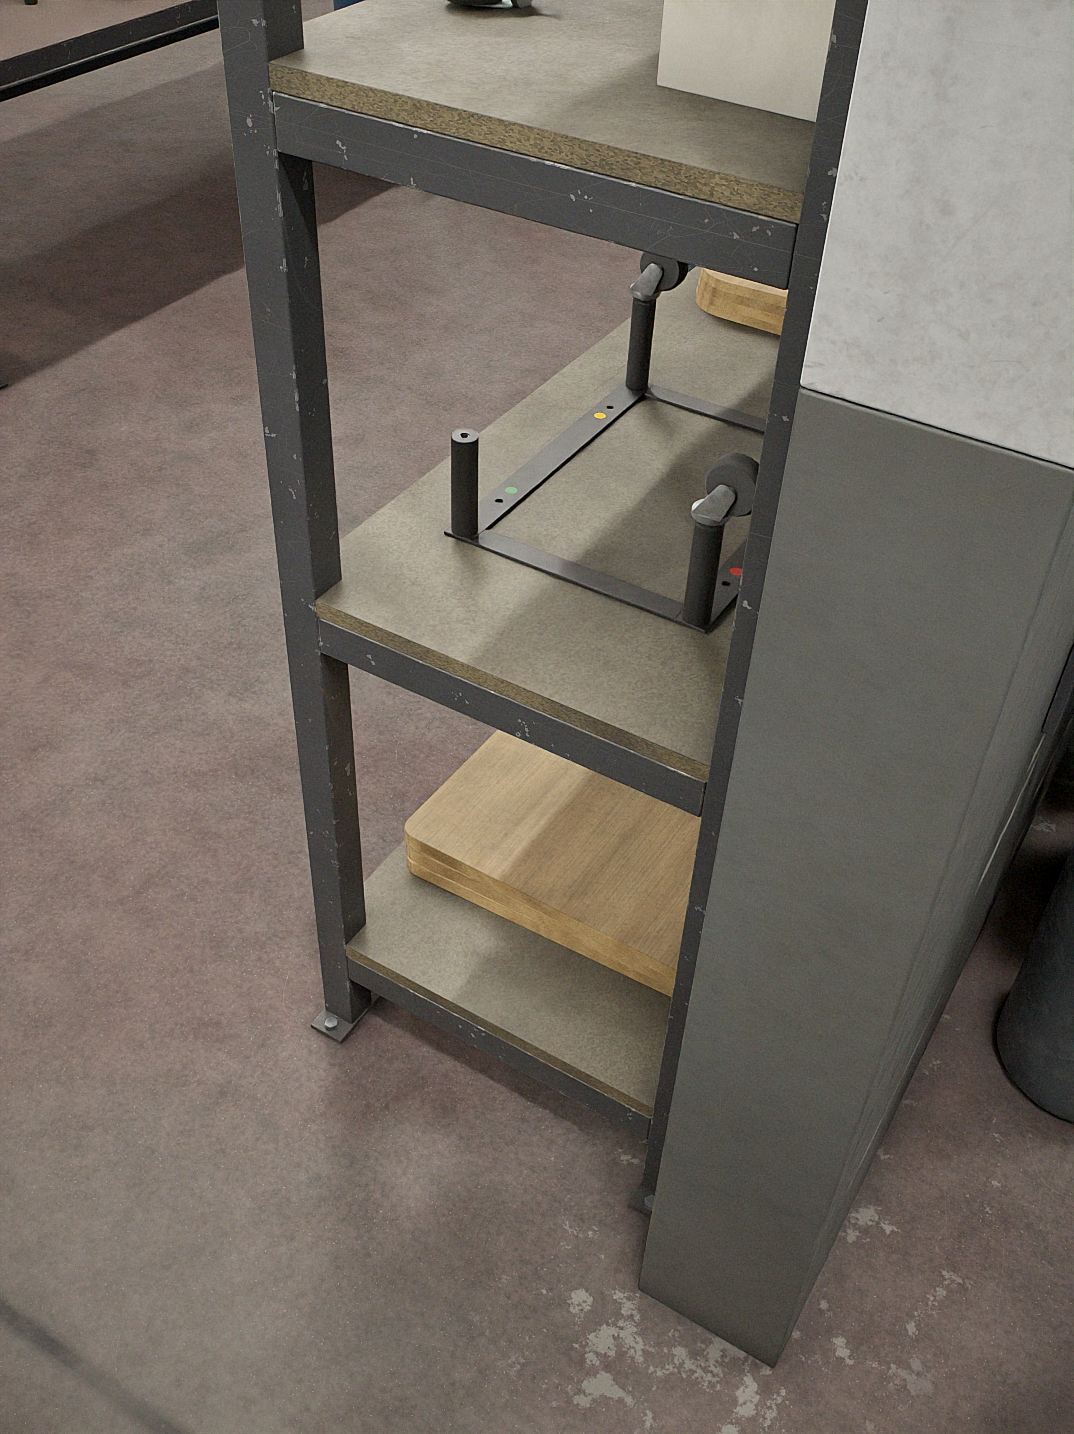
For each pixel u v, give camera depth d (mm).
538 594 1218
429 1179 1471
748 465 1074
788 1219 1172
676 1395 1312
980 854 1112
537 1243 1422
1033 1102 1569
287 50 920
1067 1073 1496
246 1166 1475
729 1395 1314
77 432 2590
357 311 3010
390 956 1504
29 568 2264
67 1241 1405
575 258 3260
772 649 832
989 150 609
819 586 788
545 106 861
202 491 2454
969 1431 1297
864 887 904
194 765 1931
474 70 910
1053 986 1464
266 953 1689
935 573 744
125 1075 1553
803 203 771
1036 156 600
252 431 2615
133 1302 1361
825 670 820
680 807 1103
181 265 3154
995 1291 1400
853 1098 1034
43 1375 1306
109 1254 1397
